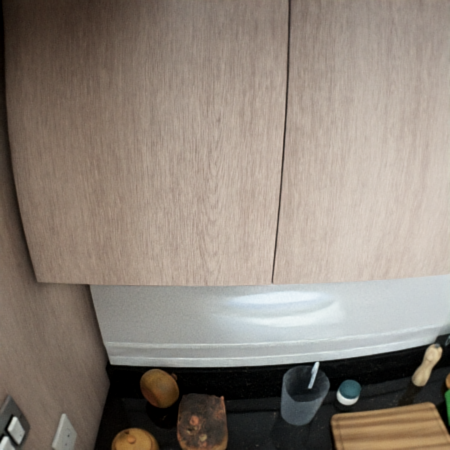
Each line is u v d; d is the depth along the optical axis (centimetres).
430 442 60.6
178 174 41.7
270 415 77.1
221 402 73.1
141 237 45.1
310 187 43.3
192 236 45.5
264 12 33.6
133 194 42.5
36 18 31.4
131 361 82.6
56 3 30.9
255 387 86.5
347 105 38.8
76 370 62.4
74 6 31.4
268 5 33.2
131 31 33.7
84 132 38.6
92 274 47.3
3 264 39.0
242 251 46.9
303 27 34.5
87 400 66.0
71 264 46.4
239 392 84.8
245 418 76.3
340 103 38.7
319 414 76.4
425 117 39.5
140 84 36.7
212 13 33.4
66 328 59.9
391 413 71.7
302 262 48.2
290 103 38.6
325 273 49.3
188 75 36.6
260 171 42.1
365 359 86.4
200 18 33.6
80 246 45.2
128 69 35.8
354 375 88.9
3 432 31.5
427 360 77.8
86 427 62.2
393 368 89.8
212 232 45.4
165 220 44.3
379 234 46.9
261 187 43.0
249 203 43.9
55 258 45.8
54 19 31.8
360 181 43.3
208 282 48.7
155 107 38.0
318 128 40.0
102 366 80.2
